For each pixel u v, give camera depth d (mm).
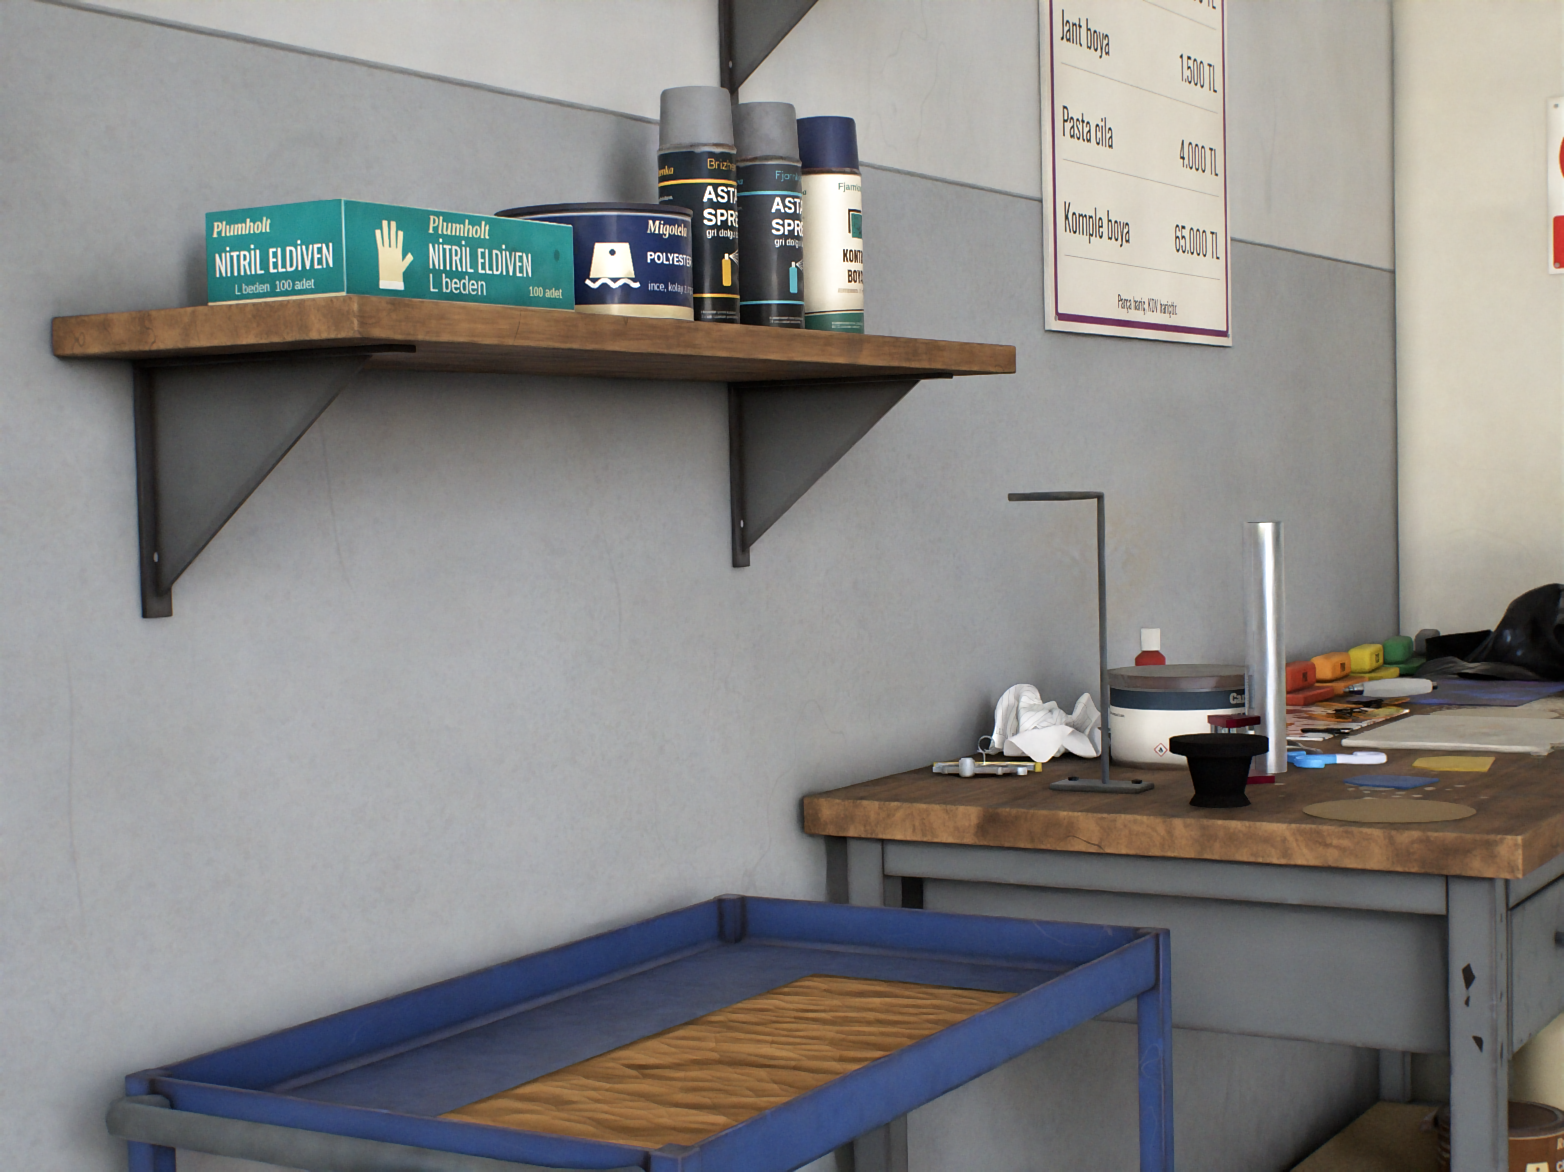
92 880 1570
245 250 1558
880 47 2485
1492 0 3923
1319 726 2817
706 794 2205
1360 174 3867
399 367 1792
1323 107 3707
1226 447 3352
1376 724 2851
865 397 2171
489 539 1928
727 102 1952
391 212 1550
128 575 1596
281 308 1439
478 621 1916
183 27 1640
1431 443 4012
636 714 2108
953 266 2630
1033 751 2555
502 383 1942
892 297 2510
